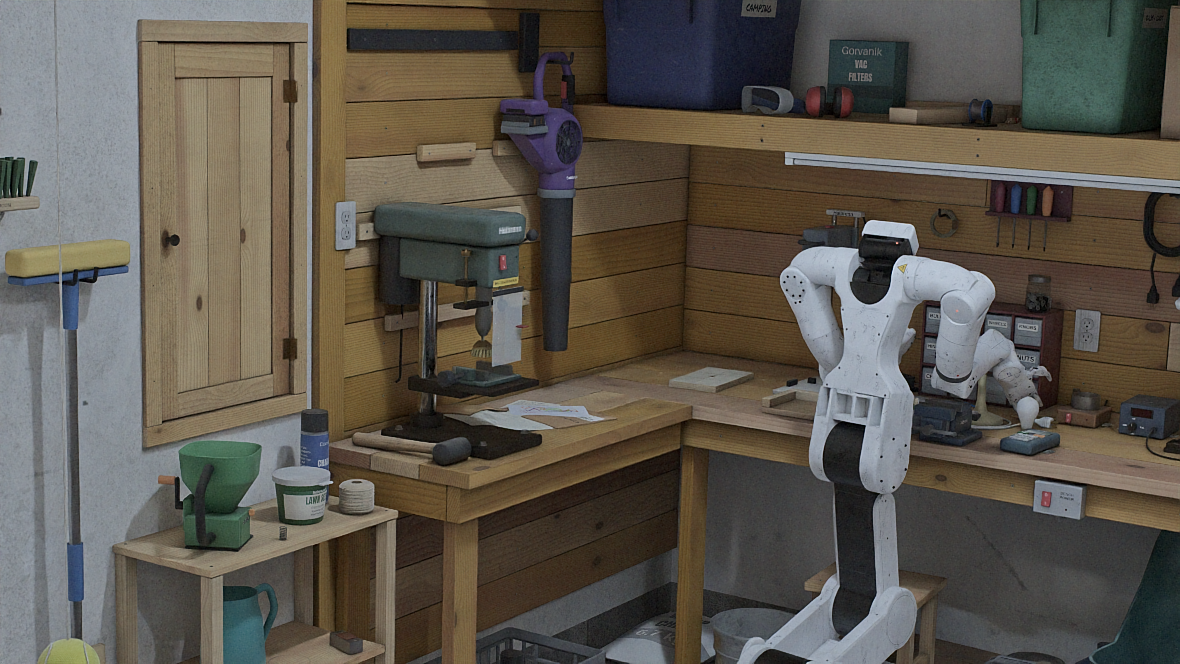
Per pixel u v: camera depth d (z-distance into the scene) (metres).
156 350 3.996
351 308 4.515
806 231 5.159
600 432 4.687
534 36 4.982
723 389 5.271
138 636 4.073
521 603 5.294
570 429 4.711
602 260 5.436
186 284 4.071
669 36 5.036
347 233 4.440
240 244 4.200
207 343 4.148
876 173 5.436
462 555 4.365
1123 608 5.204
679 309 5.845
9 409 3.701
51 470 3.810
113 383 3.924
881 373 4.410
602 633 5.735
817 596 5.013
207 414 4.150
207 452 4.056
